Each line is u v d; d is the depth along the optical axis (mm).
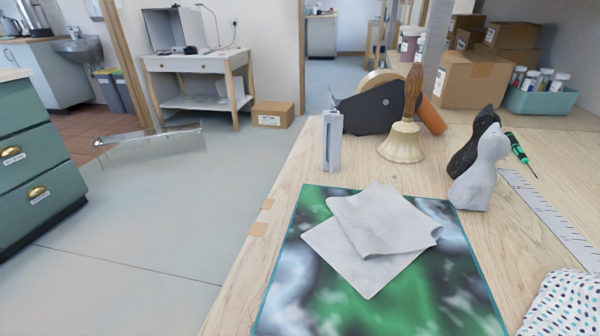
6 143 1348
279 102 2972
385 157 472
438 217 342
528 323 223
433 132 538
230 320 241
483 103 711
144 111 2896
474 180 334
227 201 1819
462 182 343
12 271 1388
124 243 1526
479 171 329
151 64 2673
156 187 1993
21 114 1396
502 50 854
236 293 263
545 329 217
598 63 675
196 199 1851
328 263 288
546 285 252
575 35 758
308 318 239
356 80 4441
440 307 243
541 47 897
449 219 338
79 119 3321
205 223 1642
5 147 1344
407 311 241
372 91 508
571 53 766
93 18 3088
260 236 326
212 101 3035
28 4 3027
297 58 2855
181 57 2531
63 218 1723
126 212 1759
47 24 3213
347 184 413
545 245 299
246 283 272
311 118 653
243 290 266
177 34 3008
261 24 2768
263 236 327
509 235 314
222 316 244
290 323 236
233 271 285
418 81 411
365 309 244
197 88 3337
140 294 1249
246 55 2867
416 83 413
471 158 388
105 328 1121
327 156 439
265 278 277
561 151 474
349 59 6051
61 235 1600
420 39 975
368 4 5790
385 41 6070
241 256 302
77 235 1595
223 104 2927
